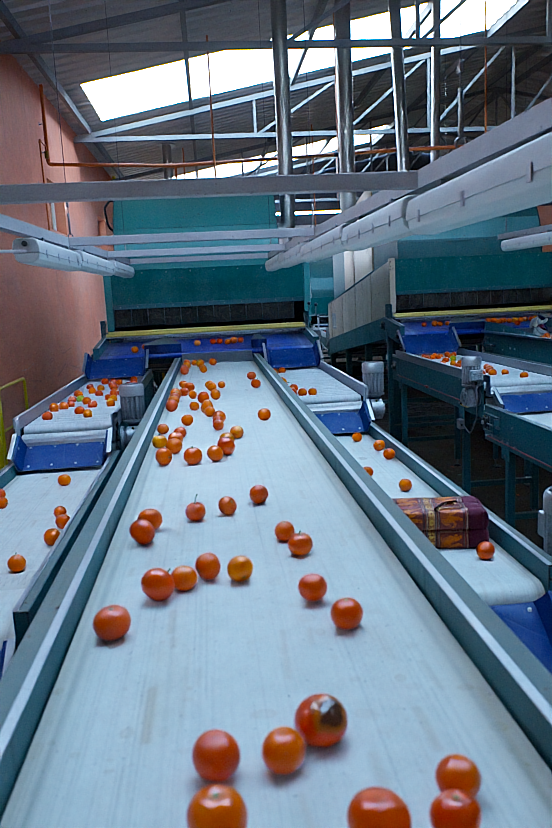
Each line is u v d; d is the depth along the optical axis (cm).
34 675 94.0
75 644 113.6
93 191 171.7
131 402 378.7
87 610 125.9
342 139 863.8
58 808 76.8
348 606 112.6
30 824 74.6
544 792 75.6
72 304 1059.6
